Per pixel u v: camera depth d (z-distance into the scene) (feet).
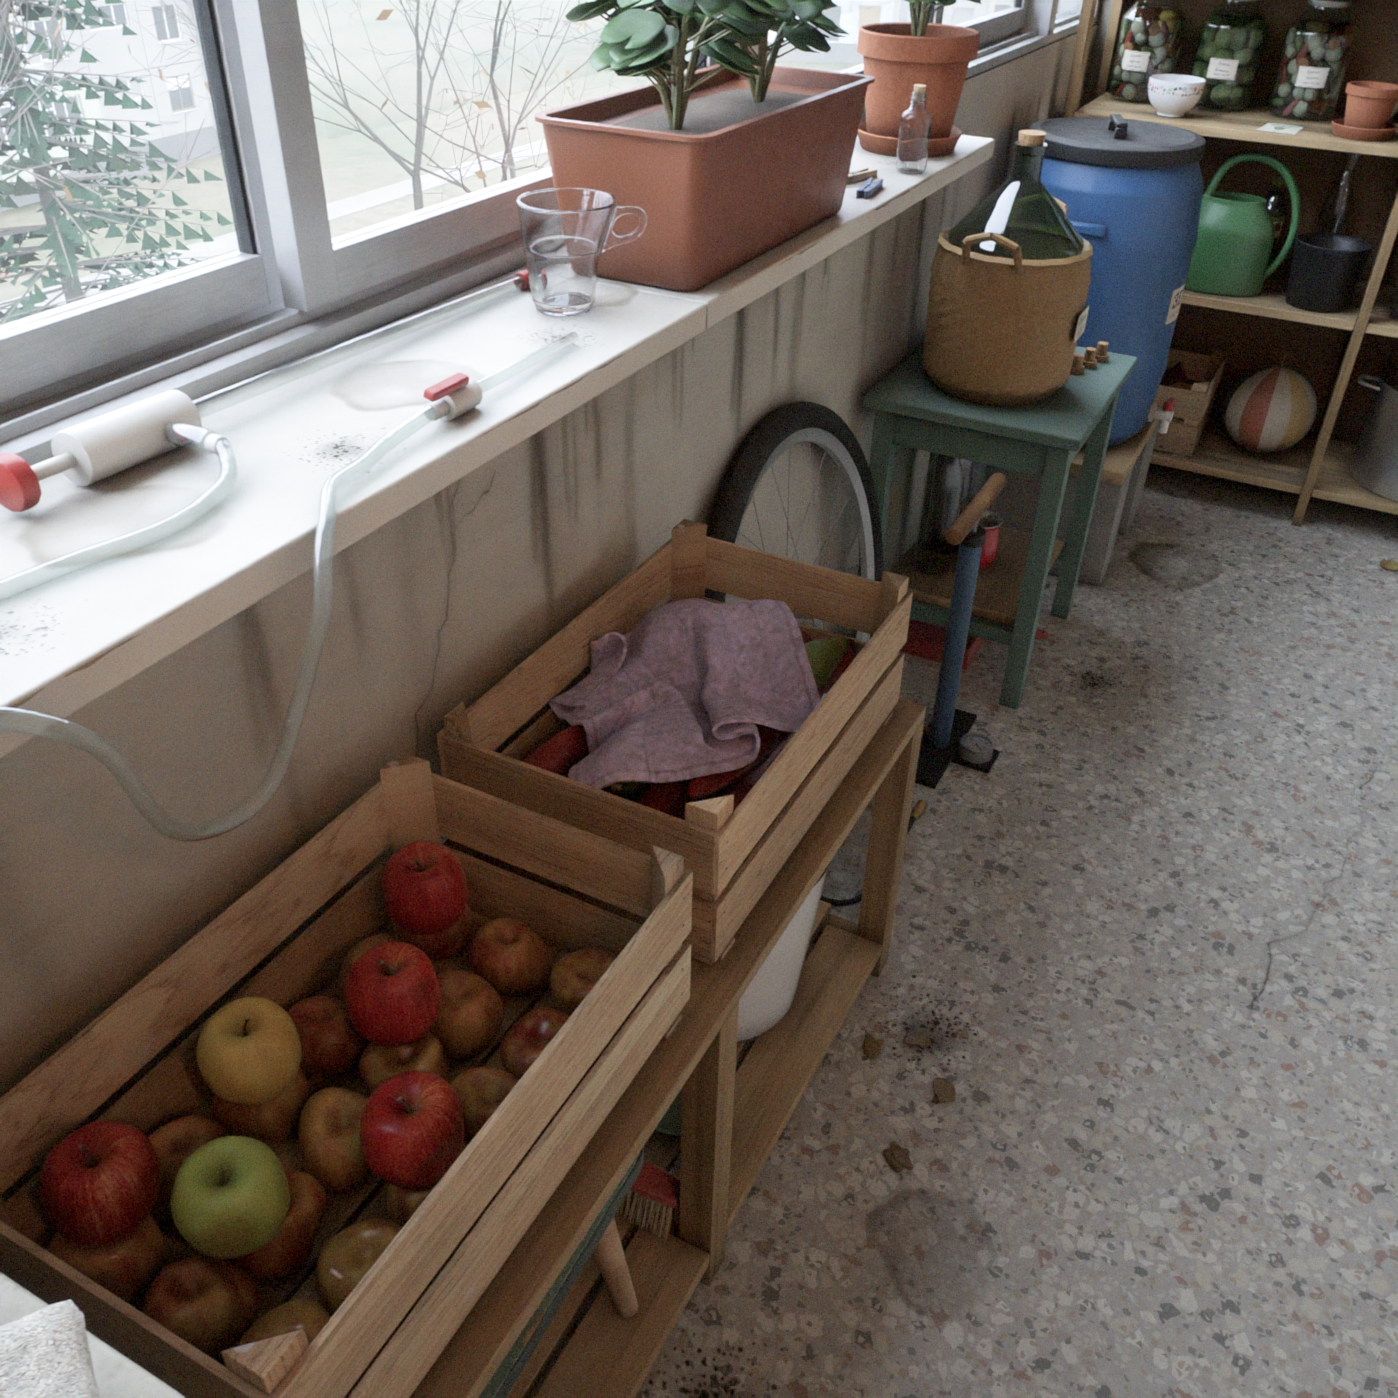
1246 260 9.278
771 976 5.035
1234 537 9.734
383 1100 2.911
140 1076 3.458
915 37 5.147
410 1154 2.849
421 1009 3.242
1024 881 6.454
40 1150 2.915
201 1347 2.710
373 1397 2.611
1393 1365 4.422
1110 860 6.602
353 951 3.606
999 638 7.549
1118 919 6.240
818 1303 4.569
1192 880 6.487
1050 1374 4.373
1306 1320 4.553
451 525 4.029
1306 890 6.443
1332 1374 4.392
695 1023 3.720
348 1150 3.088
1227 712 7.757
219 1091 3.062
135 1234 2.877
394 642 3.935
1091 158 7.711
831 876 6.454
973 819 6.855
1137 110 9.296
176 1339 2.353
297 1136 3.324
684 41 3.599
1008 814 6.897
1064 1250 4.762
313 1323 2.699
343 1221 3.124
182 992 3.200
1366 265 9.824
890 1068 5.453
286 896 3.471
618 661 4.588
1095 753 7.377
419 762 3.725
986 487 6.584
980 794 7.036
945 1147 5.128
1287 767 7.305
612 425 4.777
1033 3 8.648
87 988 3.188
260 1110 3.171
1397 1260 4.755
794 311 6.043
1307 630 8.595
